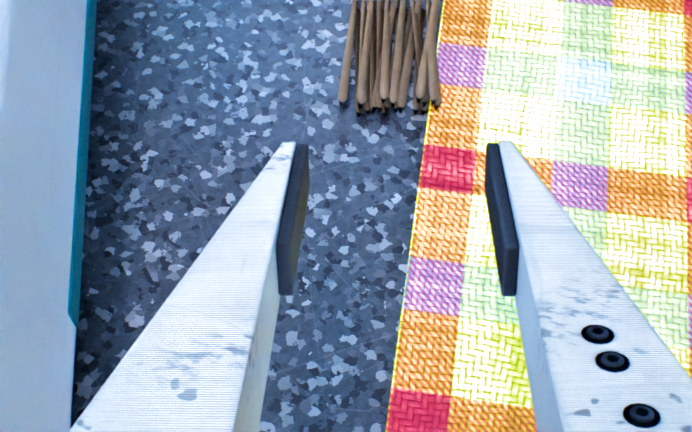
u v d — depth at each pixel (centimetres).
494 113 24.1
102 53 25.4
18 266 16.2
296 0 26.2
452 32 25.3
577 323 11.6
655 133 23.8
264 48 25.4
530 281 12.4
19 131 16.8
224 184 23.5
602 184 23.2
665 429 9.9
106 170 23.7
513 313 21.6
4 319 15.3
